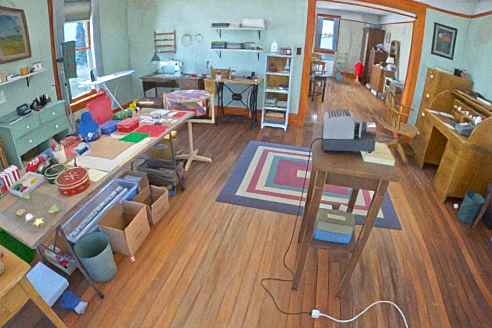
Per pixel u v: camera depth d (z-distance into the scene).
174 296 1.524
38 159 1.424
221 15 3.716
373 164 1.128
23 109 2.301
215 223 2.156
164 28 4.007
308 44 3.625
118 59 4.116
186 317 1.400
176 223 2.133
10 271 0.735
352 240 1.429
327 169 1.097
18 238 0.873
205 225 2.129
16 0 2.003
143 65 4.430
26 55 2.273
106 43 3.713
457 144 2.226
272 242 1.982
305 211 1.810
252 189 2.607
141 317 1.365
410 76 3.440
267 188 2.630
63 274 1.542
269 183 2.713
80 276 1.559
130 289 1.533
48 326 1.159
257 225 2.150
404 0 2.884
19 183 1.203
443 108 2.971
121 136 1.860
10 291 0.714
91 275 1.499
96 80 3.329
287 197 2.503
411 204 2.426
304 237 1.355
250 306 1.490
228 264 1.780
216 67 4.158
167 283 1.607
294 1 3.372
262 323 1.388
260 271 1.734
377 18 8.172
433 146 2.968
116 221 1.892
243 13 3.631
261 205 2.382
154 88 4.609
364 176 1.068
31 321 1.157
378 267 1.741
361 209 2.351
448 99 2.889
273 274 1.713
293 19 3.511
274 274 1.713
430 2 2.777
